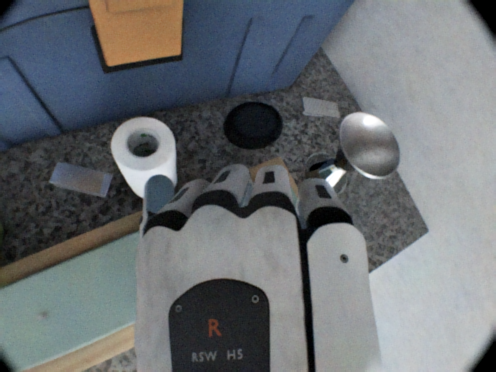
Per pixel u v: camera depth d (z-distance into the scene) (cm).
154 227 9.0
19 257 19.9
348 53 33.1
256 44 22.0
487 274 25.2
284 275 7.0
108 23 13.4
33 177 22.2
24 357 15.1
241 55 22.3
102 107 22.5
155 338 6.9
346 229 7.4
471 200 25.1
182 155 26.3
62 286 17.4
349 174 30.4
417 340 38.2
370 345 5.9
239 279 7.2
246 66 24.0
